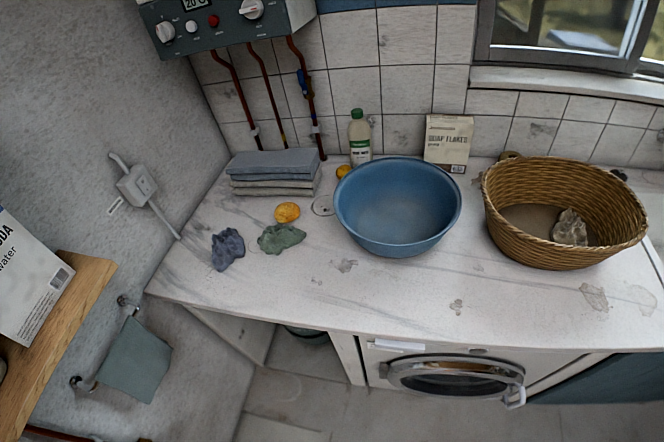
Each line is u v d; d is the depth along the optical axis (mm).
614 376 618
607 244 552
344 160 960
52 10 398
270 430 1157
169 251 794
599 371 596
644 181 689
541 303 526
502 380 672
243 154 892
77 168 519
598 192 593
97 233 577
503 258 614
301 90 832
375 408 1170
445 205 684
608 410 935
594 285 523
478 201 744
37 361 316
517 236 512
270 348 1399
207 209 897
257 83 839
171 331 816
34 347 333
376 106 823
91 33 495
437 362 701
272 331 1432
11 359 320
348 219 724
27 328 335
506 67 737
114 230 622
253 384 1316
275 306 625
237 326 1106
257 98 880
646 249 543
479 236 667
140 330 614
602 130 687
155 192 744
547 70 702
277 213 786
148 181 672
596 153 744
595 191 599
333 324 577
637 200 493
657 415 840
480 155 866
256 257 730
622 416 897
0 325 294
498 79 682
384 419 1133
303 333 1185
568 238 582
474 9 570
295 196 871
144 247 715
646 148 673
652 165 704
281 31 512
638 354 488
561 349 464
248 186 887
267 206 859
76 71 482
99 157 569
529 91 679
